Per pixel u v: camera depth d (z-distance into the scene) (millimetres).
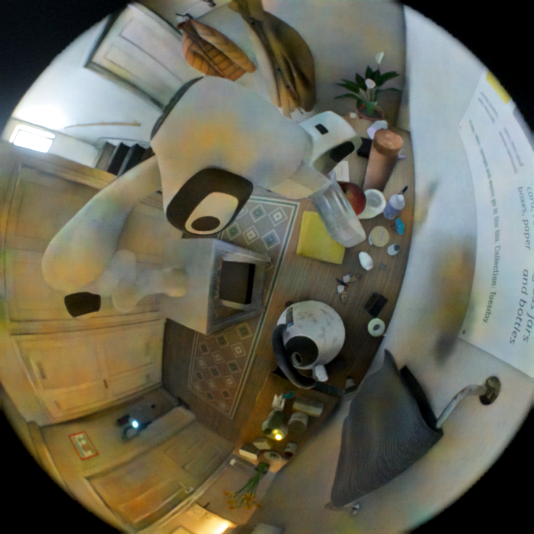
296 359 373
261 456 631
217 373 1658
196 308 801
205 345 1731
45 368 451
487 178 76
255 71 568
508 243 54
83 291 226
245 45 358
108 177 915
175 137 88
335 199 196
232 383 1580
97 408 940
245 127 99
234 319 1013
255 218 1576
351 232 201
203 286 789
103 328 1177
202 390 1744
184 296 839
